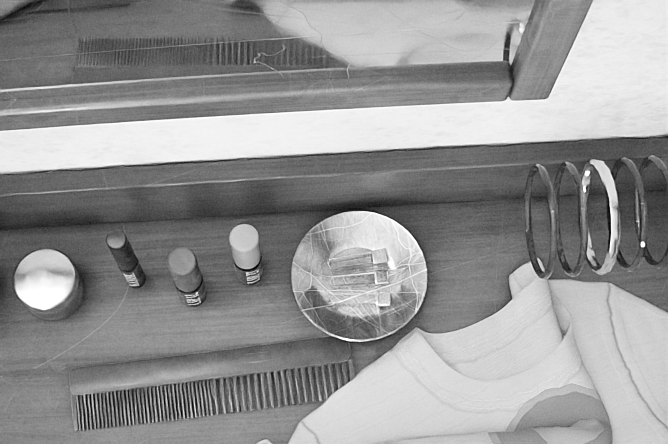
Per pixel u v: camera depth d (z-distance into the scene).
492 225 0.700
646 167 0.670
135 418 0.649
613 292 0.685
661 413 0.657
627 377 0.665
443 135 0.640
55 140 0.603
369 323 0.668
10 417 0.646
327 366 0.664
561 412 0.647
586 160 0.653
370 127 0.622
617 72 0.576
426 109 0.604
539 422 0.649
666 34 0.537
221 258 0.686
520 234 0.699
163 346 0.665
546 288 0.670
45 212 0.664
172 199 0.660
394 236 0.685
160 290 0.677
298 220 0.697
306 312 0.662
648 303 0.684
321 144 0.639
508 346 0.670
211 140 0.621
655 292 0.688
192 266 0.610
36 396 0.651
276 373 0.658
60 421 0.646
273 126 0.610
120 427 0.647
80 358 0.660
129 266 0.635
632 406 0.659
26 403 0.649
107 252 0.685
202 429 0.648
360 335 0.660
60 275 0.646
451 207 0.703
